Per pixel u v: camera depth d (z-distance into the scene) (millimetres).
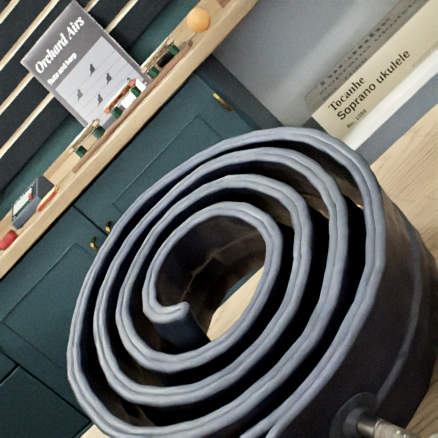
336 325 179
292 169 224
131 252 250
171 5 1831
